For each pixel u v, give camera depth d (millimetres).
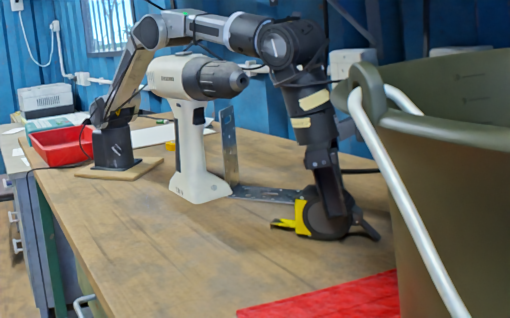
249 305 411
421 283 171
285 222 564
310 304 384
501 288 123
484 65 276
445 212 148
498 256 123
